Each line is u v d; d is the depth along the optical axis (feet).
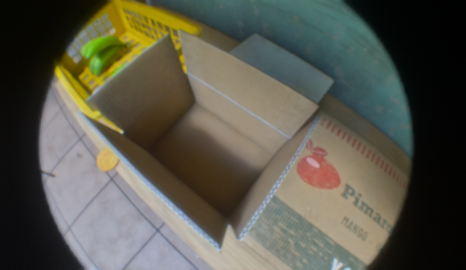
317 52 1.585
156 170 0.897
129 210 2.004
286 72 1.475
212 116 1.627
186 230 1.283
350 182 1.309
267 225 1.207
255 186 1.007
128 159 0.701
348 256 1.107
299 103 0.821
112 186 2.109
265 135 1.277
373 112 1.615
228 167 1.445
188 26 1.359
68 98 1.764
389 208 1.215
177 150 1.501
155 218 1.976
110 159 1.467
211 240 0.563
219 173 1.427
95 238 1.863
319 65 1.683
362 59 1.314
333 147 1.422
